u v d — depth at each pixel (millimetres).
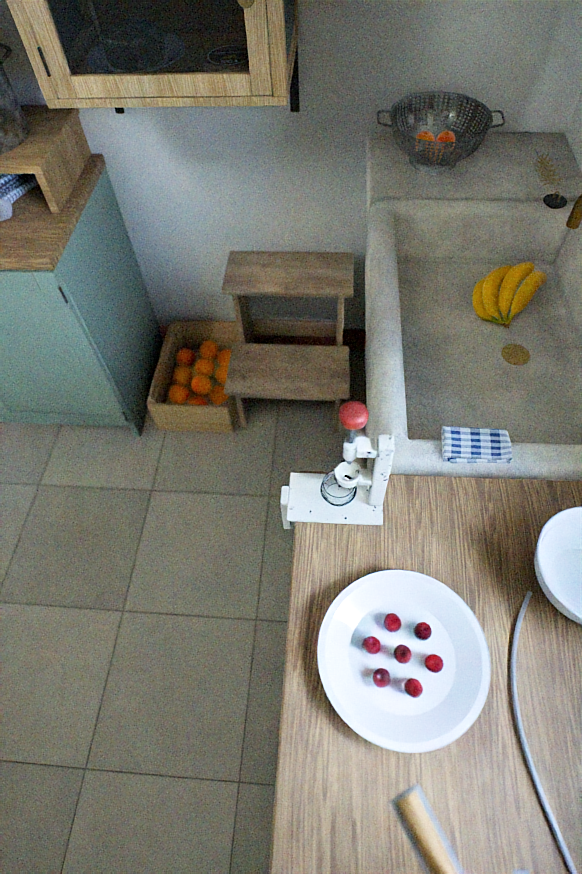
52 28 982
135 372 1862
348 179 1549
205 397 2018
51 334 1492
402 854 571
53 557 1686
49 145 1302
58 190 1357
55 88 1069
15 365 1619
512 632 697
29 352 1563
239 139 1474
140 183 1604
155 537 1712
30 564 1675
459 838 577
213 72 1034
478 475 866
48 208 1384
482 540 770
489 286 1176
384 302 1053
